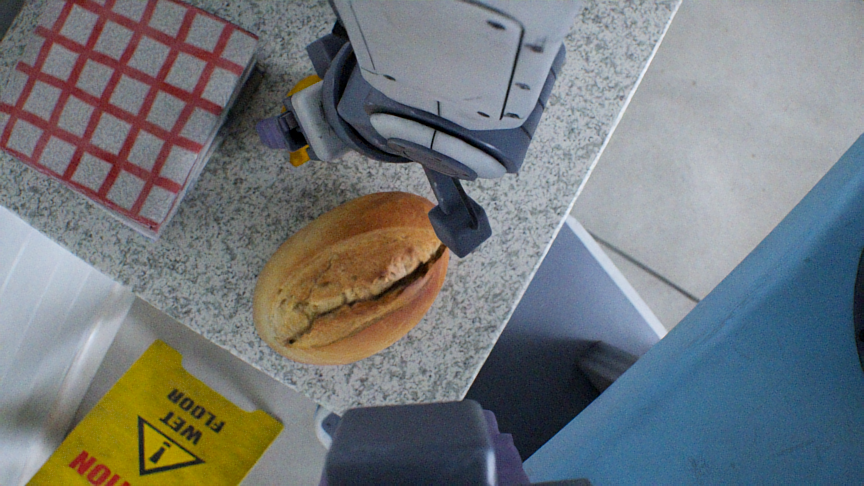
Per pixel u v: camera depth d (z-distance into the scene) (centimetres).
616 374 103.8
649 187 146.9
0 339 89.1
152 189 49.4
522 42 15.5
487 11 14.3
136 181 49.6
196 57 50.3
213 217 54.3
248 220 54.5
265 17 54.9
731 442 30.5
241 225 54.4
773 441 30.6
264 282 48.8
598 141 56.4
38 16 53.6
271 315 48.3
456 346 55.3
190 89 50.1
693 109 148.0
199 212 54.2
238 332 54.2
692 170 147.6
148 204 49.2
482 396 121.3
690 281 147.0
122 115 50.0
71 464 95.7
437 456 13.5
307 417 141.2
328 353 48.0
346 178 55.0
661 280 146.6
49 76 49.5
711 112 148.2
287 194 54.7
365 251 47.2
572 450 31.2
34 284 92.1
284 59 54.9
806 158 149.6
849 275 31.1
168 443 114.0
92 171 49.6
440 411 15.9
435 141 27.1
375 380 54.8
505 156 27.5
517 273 55.7
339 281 46.7
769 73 149.5
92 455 100.2
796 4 150.5
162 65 50.2
